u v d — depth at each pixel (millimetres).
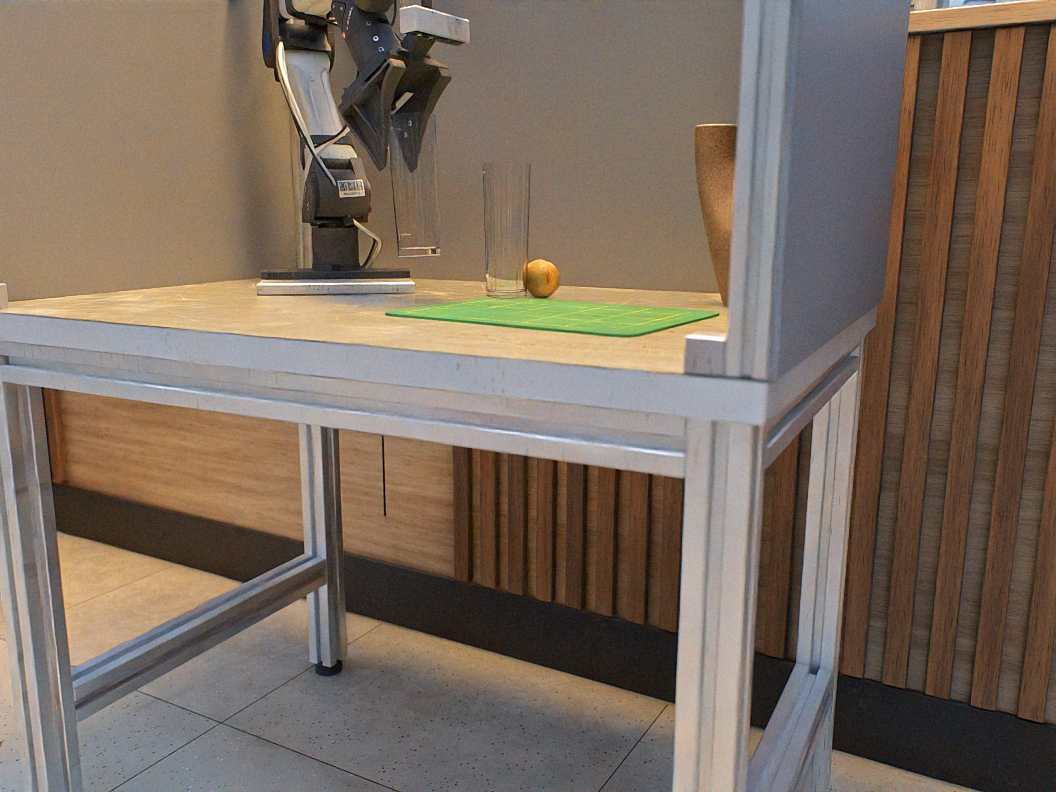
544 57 1289
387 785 1327
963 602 1298
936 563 1307
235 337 842
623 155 1263
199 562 2089
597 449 706
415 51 1049
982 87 1174
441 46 1358
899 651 1337
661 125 1231
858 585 1349
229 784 1329
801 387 742
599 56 1253
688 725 715
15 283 1092
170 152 1272
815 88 639
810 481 1171
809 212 666
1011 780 1299
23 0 1068
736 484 661
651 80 1226
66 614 1871
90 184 1167
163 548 2144
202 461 2040
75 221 1154
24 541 1073
